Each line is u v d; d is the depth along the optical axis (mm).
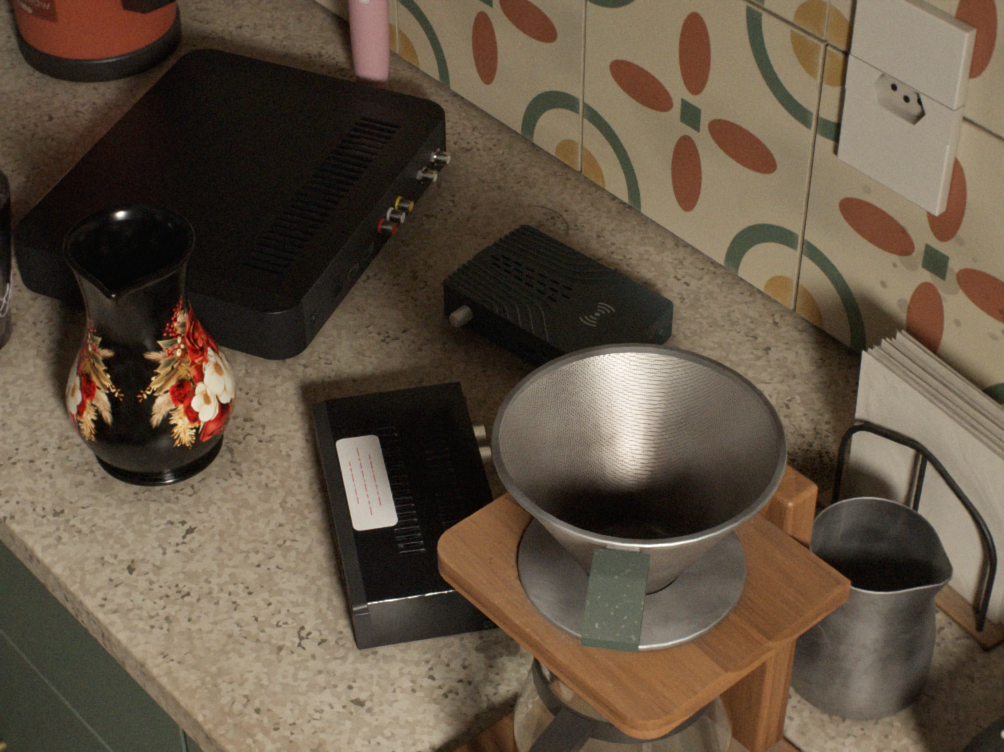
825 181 1224
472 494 1133
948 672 1085
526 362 1272
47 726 1369
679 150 1318
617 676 855
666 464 905
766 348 1281
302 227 1306
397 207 1354
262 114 1400
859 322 1258
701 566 896
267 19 1570
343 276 1300
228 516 1173
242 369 1267
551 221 1379
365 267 1333
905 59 1115
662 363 897
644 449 906
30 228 1306
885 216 1197
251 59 1451
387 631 1090
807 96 1202
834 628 1029
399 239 1365
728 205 1305
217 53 1457
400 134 1382
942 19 1082
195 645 1100
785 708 1014
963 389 1082
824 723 1060
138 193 1333
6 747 1484
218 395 1169
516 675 1085
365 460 1153
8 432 1225
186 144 1374
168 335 1135
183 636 1105
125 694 1199
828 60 1175
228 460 1207
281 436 1222
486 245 1360
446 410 1184
